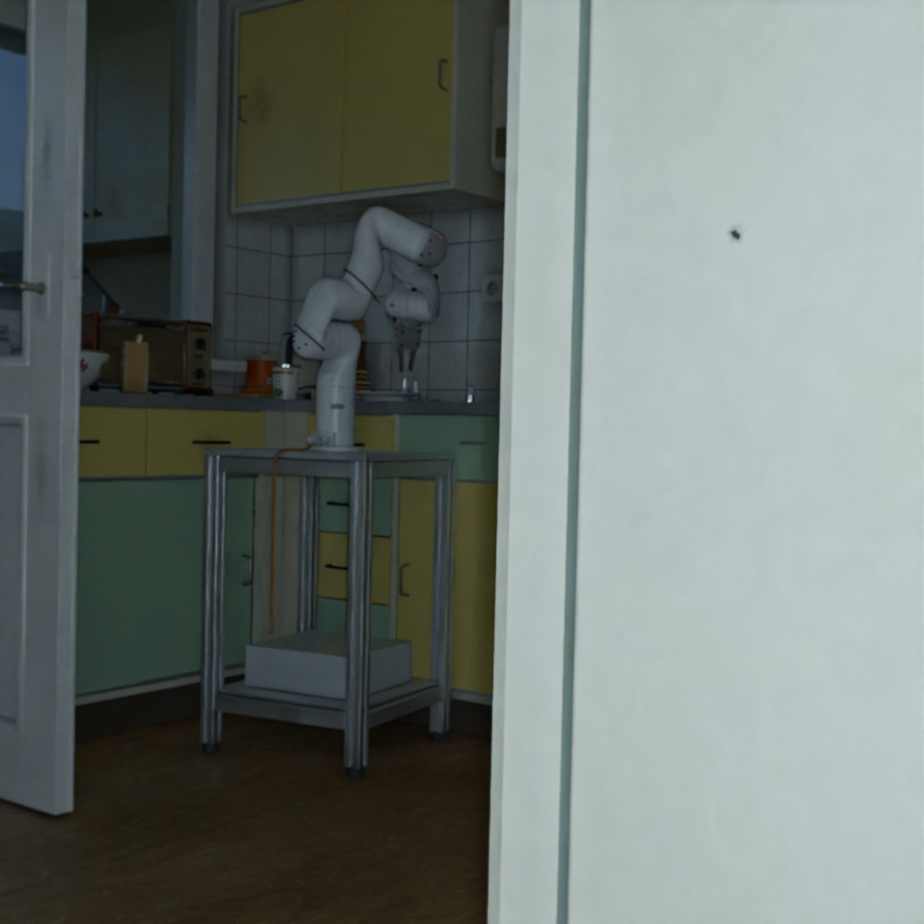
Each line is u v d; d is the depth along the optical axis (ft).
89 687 10.266
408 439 11.009
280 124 13.148
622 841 2.679
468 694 10.644
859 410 2.380
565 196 2.763
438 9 12.005
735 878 2.530
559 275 2.773
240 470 9.904
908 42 2.324
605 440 2.699
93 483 10.234
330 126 12.744
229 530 11.488
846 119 2.392
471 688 10.653
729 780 2.536
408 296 11.118
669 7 2.607
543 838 2.803
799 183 2.447
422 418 10.918
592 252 2.716
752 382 2.505
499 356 12.732
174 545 10.986
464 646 10.694
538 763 2.809
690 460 2.584
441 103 11.989
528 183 2.819
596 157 2.709
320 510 11.604
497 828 2.887
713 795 2.557
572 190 2.752
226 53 13.590
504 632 2.867
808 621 2.440
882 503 2.356
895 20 2.338
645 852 2.647
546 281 2.792
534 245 2.810
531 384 2.816
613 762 2.691
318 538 11.273
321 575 11.601
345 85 12.691
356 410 11.225
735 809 2.529
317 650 10.037
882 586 2.356
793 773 2.458
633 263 2.658
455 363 13.053
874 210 2.362
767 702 2.489
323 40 12.795
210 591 10.066
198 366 11.695
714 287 2.551
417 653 10.988
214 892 7.094
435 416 10.836
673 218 2.604
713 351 2.553
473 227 12.913
